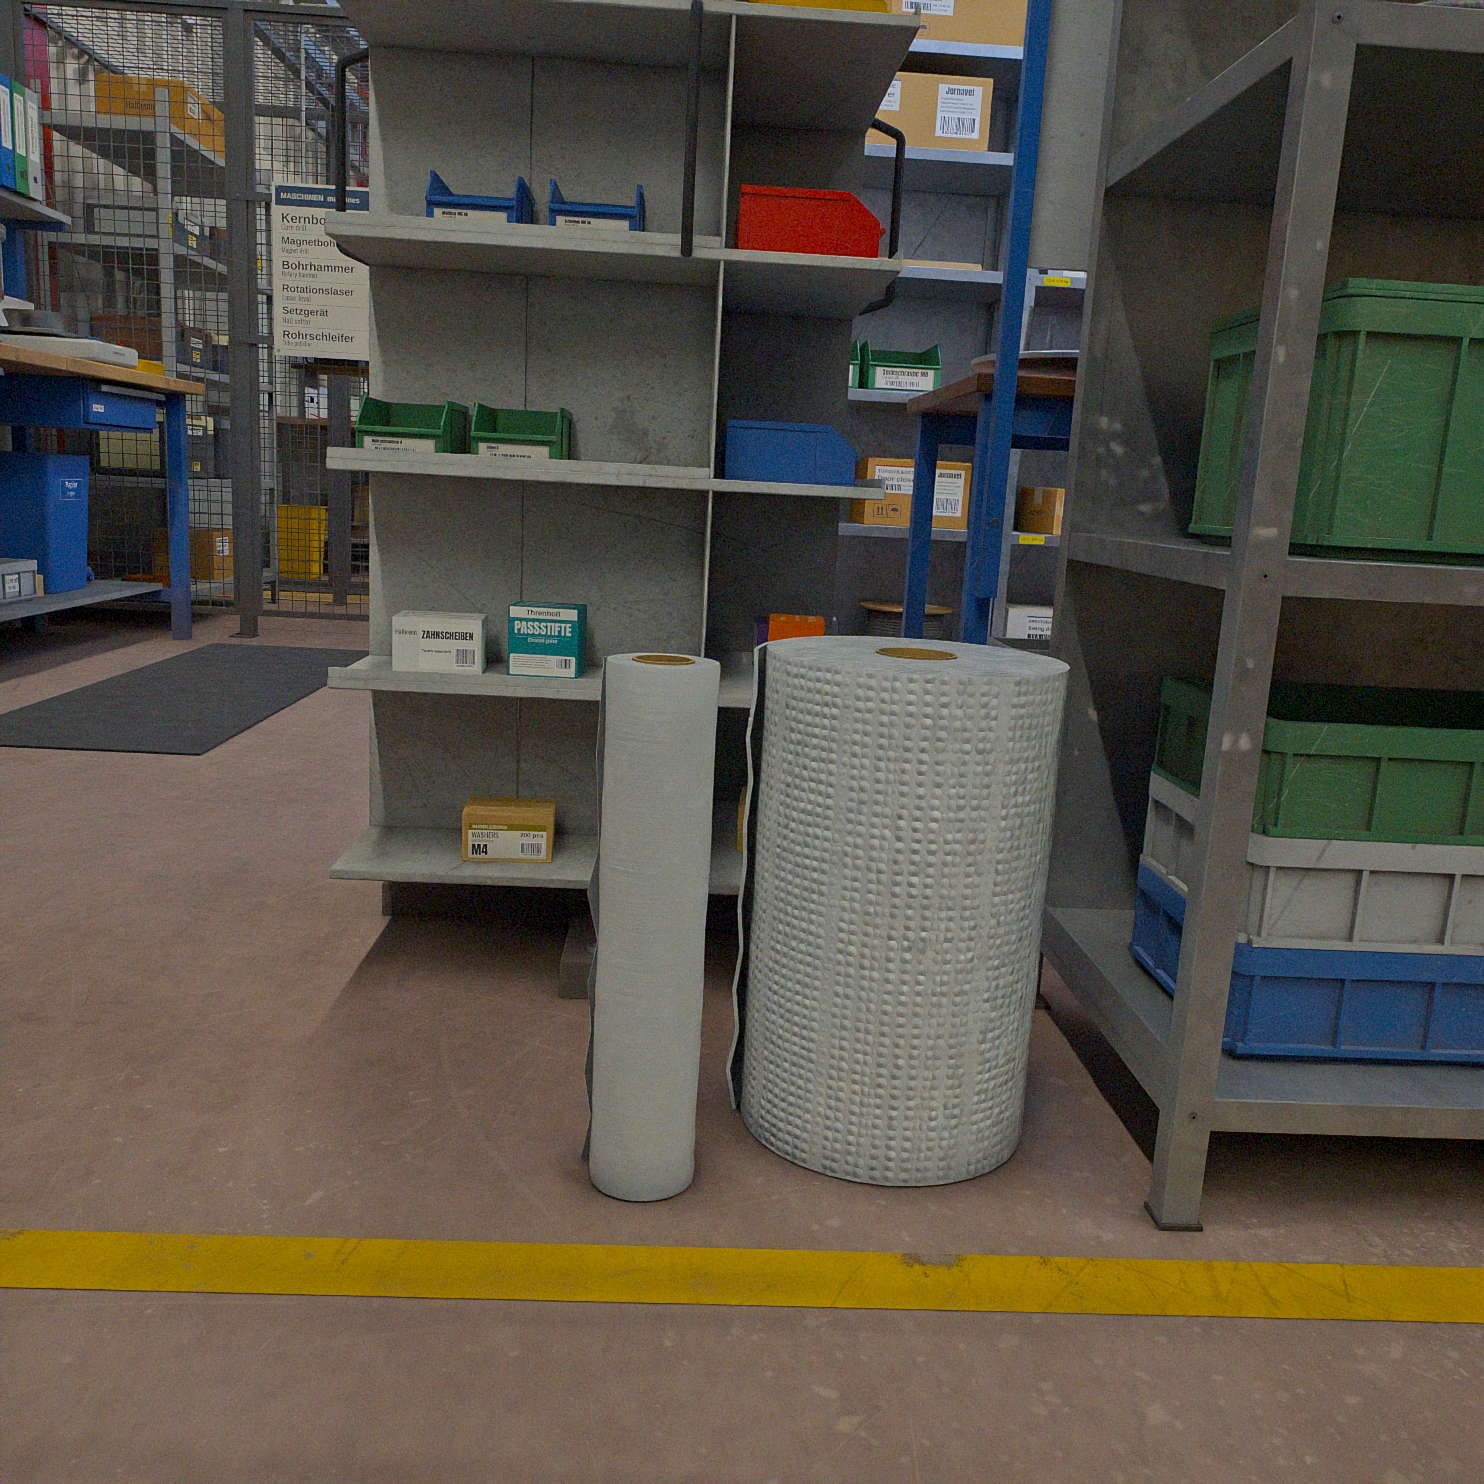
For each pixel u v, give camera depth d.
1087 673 1.677
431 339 1.705
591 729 1.814
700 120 1.665
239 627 5.145
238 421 4.720
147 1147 1.257
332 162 5.767
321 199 4.569
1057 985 1.815
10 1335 0.981
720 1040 1.573
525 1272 1.093
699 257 1.503
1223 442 1.363
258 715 3.376
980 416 2.117
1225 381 1.365
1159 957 1.462
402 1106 1.366
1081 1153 1.348
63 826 2.307
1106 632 1.668
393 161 1.661
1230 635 1.118
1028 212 1.982
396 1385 0.951
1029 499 4.114
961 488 3.979
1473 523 1.155
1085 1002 1.469
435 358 1.710
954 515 3.993
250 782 2.695
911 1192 1.254
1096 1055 1.591
